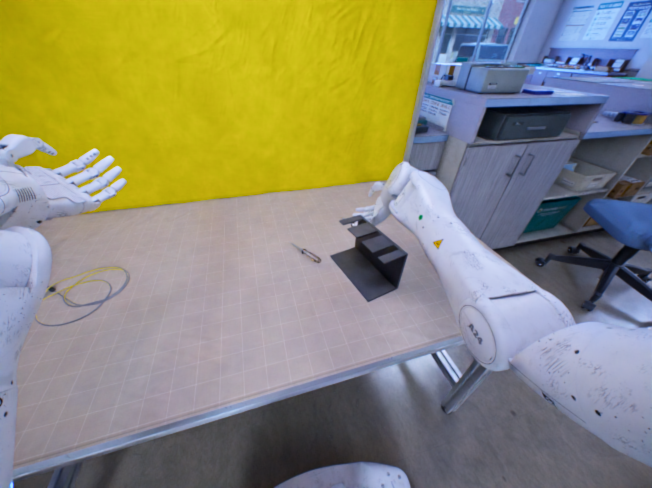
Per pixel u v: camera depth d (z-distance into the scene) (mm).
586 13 5647
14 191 260
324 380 500
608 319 1531
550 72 6016
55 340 536
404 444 1027
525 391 1197
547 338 230
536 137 1370
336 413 1108
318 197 1064
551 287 1727
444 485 933
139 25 683
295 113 925
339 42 835
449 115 1361
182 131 860
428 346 548
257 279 687
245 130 913
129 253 759
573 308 1590
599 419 179
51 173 374
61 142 787
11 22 620
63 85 711
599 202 1602
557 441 1046
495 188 1495
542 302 292
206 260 742
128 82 745
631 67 5110
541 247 2076
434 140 1383
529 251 2031
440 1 827
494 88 1238
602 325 213
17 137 329
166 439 1022
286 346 537
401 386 1202
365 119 1014
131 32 686
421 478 947
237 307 613
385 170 1183
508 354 272
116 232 840
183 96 804
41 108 728
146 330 559
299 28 781
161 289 652
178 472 945
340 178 1142
